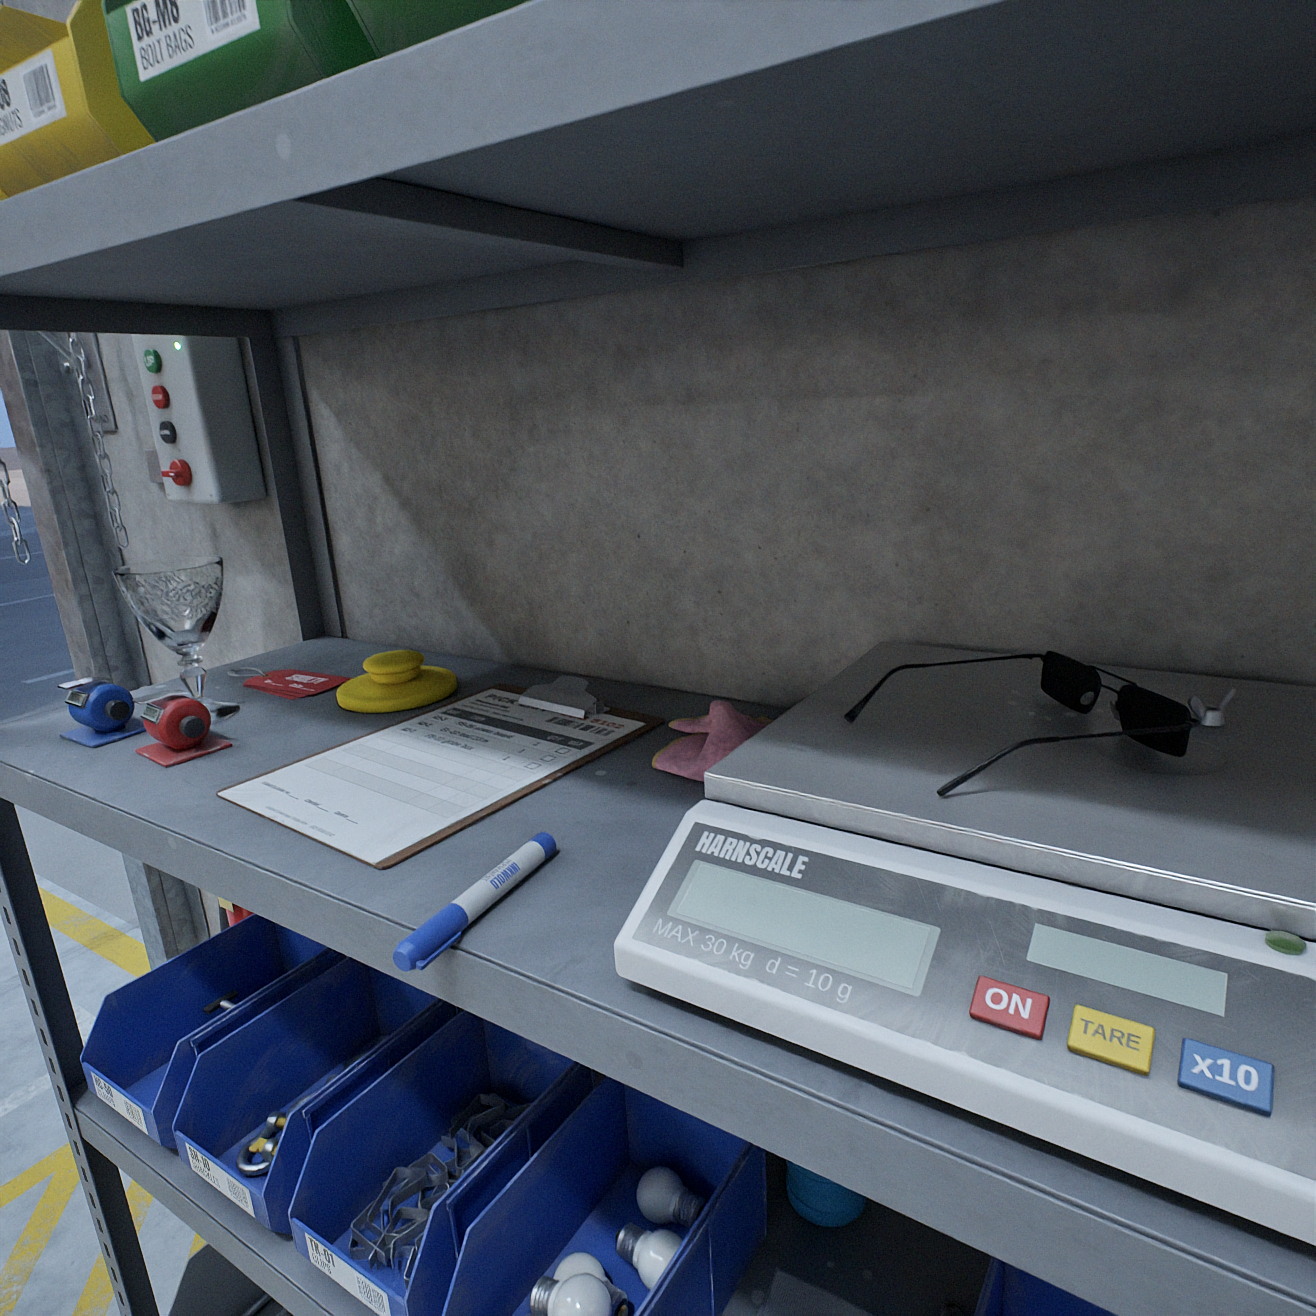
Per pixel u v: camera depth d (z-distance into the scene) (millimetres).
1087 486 651
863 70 376
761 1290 734
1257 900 360
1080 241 613
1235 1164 299
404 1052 890
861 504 750
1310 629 601
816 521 777
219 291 913
